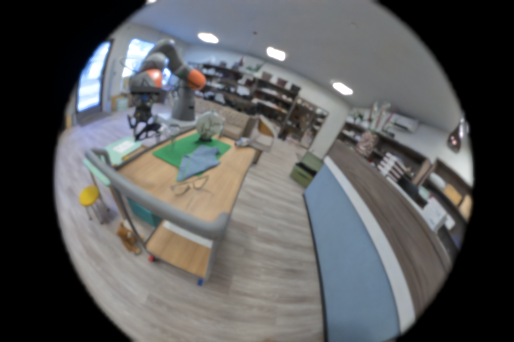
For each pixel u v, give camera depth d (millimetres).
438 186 894
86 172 701
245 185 1900
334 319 598
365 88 2292
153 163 436
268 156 3131
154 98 388
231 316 603
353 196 1111
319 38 1418
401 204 598
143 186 338
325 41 1426
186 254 706
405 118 1780
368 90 2278
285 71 4055
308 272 1118
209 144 740
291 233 1493
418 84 780
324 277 1000
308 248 1386
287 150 4202
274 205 1796
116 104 1908
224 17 1416
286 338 529
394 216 624
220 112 2656
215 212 401
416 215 453
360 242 843
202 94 4512
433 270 191
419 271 278
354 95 3202
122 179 175
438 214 311
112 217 684
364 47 1014
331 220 1319
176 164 488
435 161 1001
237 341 447
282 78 4213
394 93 1547
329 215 1387
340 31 974
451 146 320
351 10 475
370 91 2252
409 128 1705
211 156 635
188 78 748
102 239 497
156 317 366
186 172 467
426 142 1345
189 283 688
